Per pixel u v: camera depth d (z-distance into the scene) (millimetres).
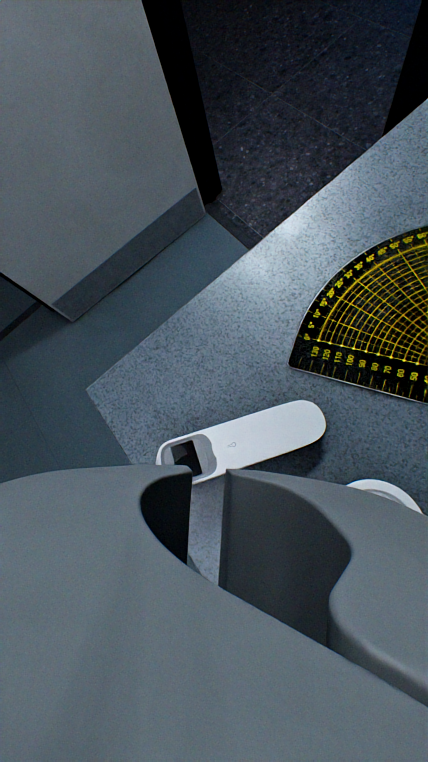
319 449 259
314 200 323
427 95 442
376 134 1396
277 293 305
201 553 260
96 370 1424
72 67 833
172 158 1187
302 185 1419
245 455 239
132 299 1480
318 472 255
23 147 900
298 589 50
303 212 322
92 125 958
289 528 54
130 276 1519
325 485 62
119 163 1088
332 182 323
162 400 305
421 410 249
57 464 1346
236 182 1514
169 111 1055
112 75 895
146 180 1192
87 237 1228
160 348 320
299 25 1691
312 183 1409
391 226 295
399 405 254
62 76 835
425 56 414
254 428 246
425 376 252
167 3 890
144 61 913
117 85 919
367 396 261
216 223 1479
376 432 253
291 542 53
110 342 1446
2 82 779
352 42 1570
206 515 267
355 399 263
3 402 1503
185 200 1364
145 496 50
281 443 241
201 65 1796
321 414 248
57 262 1233
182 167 1239
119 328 1454
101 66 866
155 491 56
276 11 1764
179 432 292
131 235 1339
